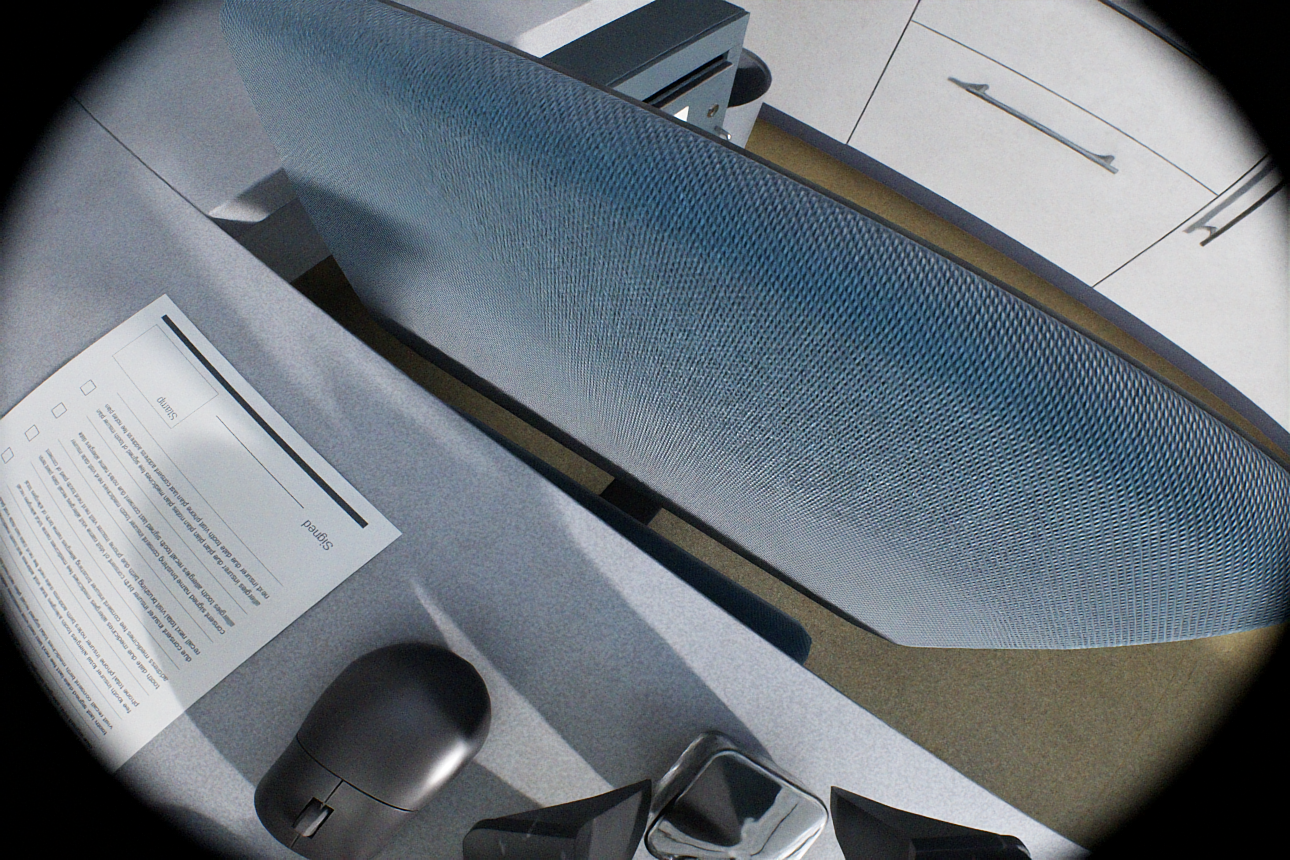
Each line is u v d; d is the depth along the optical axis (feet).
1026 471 0.443
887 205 4.306
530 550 0.842
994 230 4.082
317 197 0.790
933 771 0.750
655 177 0.448
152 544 0.801
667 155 0.451
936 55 3.132
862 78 3.562
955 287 0.418
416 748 0.631
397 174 0.616
